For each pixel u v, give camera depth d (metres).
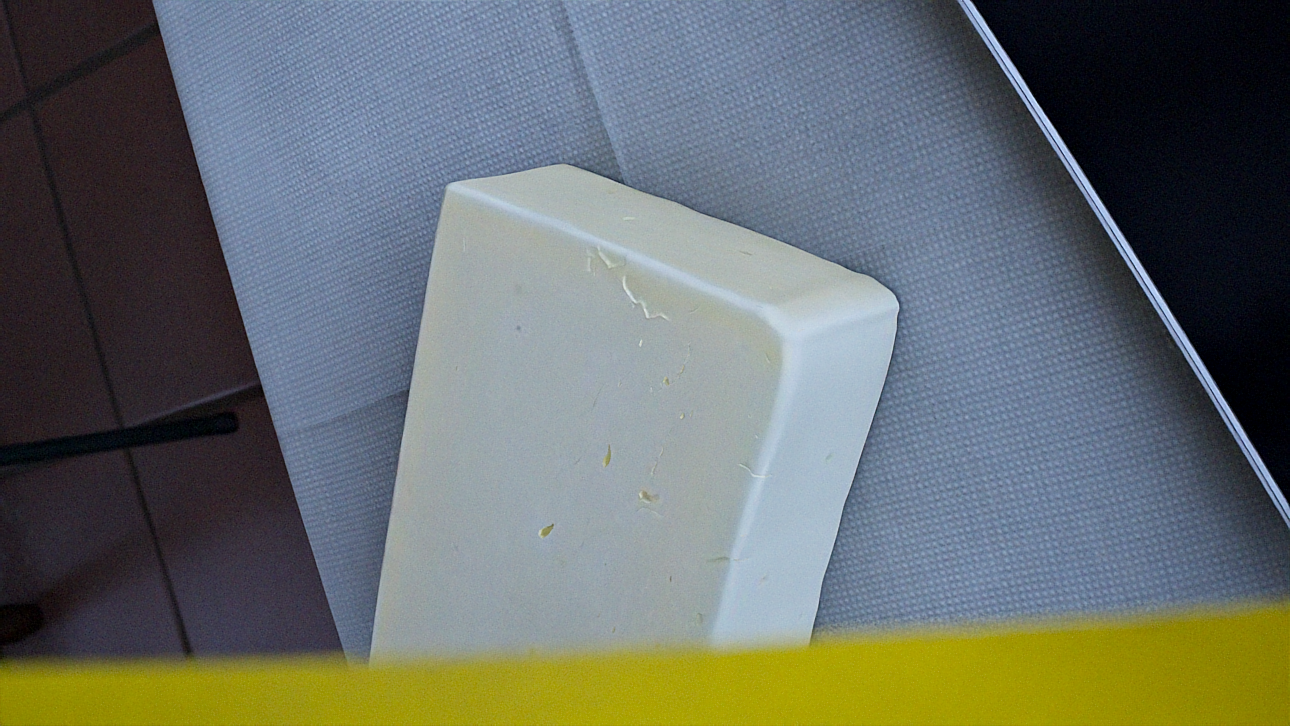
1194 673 0.050
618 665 0.054
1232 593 0.281
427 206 0.374
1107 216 0.268
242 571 1.613
